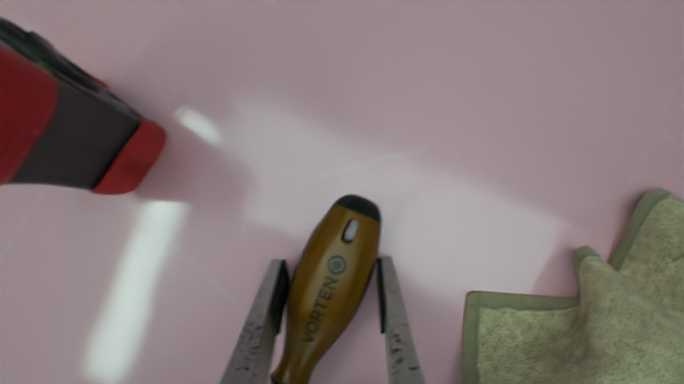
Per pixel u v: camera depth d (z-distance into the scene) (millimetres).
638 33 204
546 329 188
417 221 202
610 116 201
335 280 169
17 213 212
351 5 212
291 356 176
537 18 207
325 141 207
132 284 206
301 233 204
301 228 204
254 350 140
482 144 203
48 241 210
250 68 212
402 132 205
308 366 177
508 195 201
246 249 205
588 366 149
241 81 211
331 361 198
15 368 205
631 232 186
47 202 212
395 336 144
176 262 206
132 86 214
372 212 178
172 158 210
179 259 206
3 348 207
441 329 197
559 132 202
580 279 181
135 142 174
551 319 190
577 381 150
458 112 205
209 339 202
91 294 207
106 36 217
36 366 205
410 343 140
